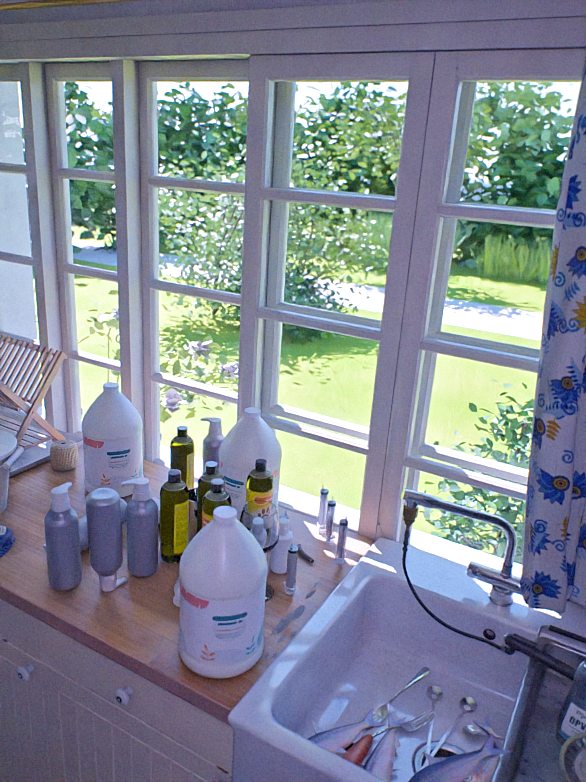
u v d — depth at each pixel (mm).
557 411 1182
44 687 1354
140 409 1951
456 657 1355
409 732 1227
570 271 1139
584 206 1101
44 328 2016
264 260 1532
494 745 1198
